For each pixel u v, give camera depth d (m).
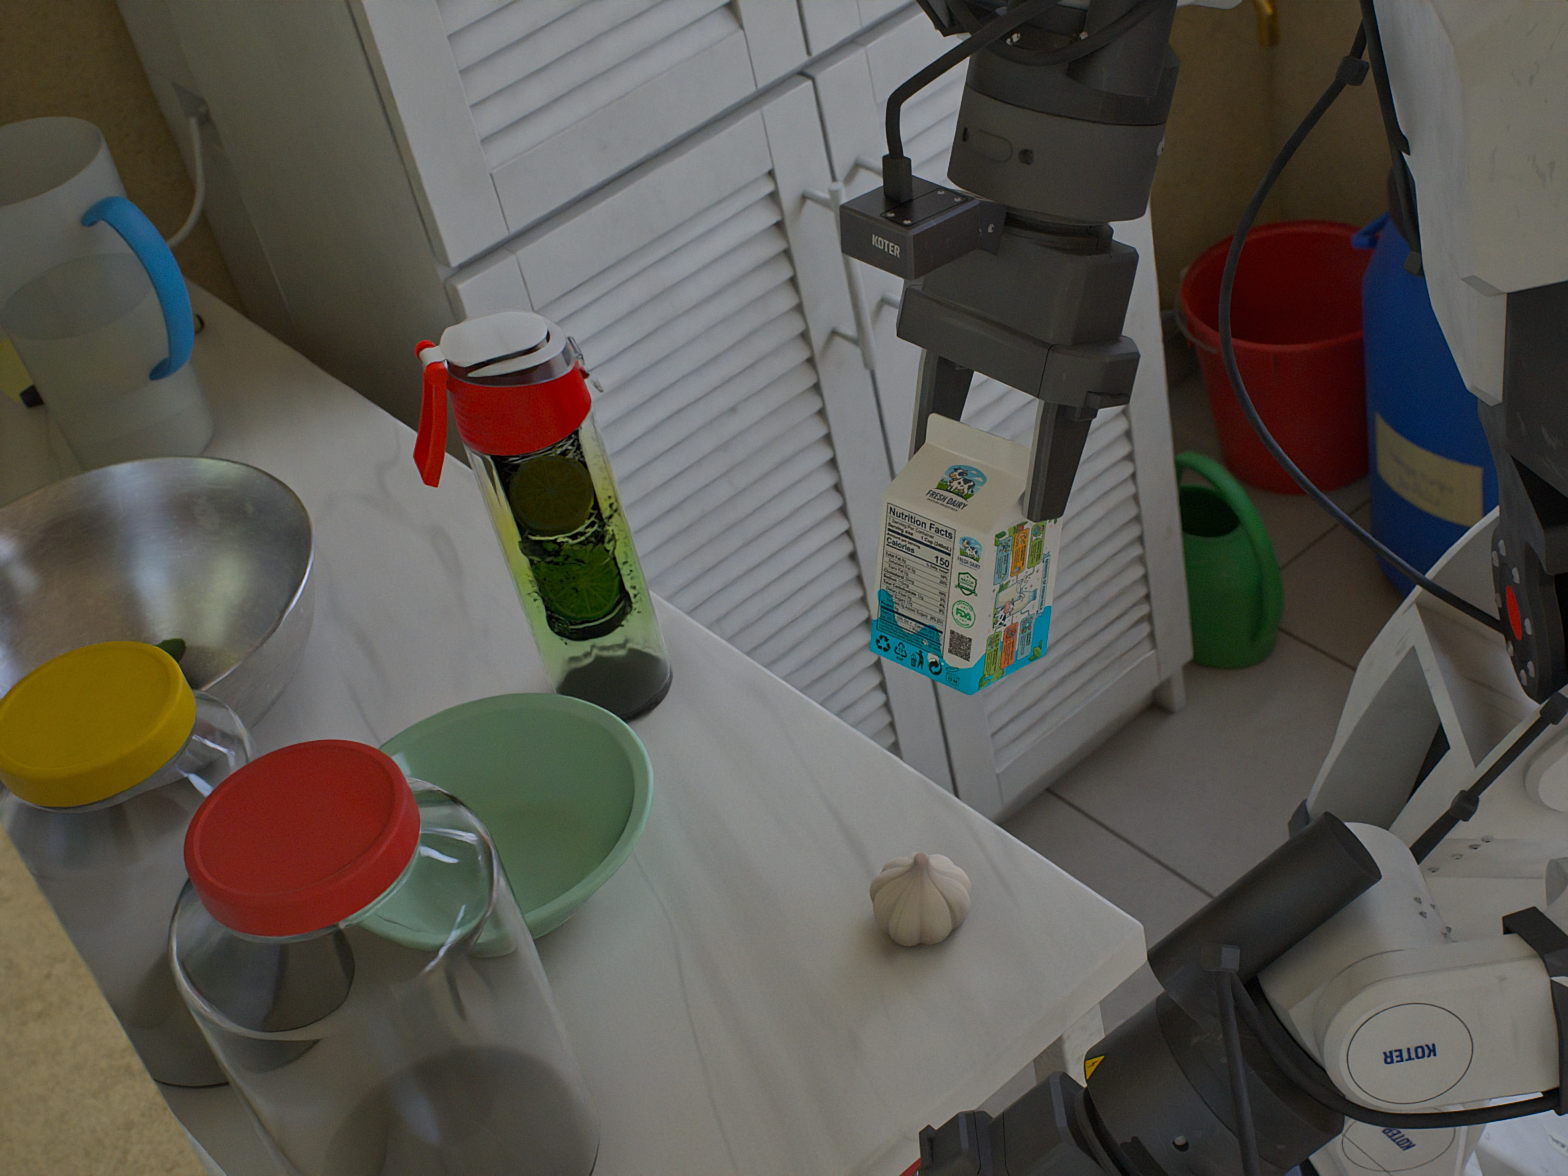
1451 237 1.021
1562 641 1.202
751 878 1.254
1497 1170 1.491
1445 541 2.425
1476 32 0.935
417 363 1.755
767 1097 1.144
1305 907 0.937
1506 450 1.103
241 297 1.992
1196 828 2.373
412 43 1.514
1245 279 2.762
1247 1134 0.909
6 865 0.657
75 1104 0.709
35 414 1.716
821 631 2.038
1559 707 1.177
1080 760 2.470
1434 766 1.365
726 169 1.734
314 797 0.994
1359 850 0.947
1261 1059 0.949
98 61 1.833
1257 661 2.529
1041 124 0.976
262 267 1.906
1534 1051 0.920
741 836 1.278
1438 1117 0.938
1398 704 1.351
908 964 1.191
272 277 1.901
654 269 1.740
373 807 0.984
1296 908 0.937
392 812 0.978
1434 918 0.959
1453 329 1.114
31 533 1.470
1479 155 0.953
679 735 1.346
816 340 1.871
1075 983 1.166
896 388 1.958
